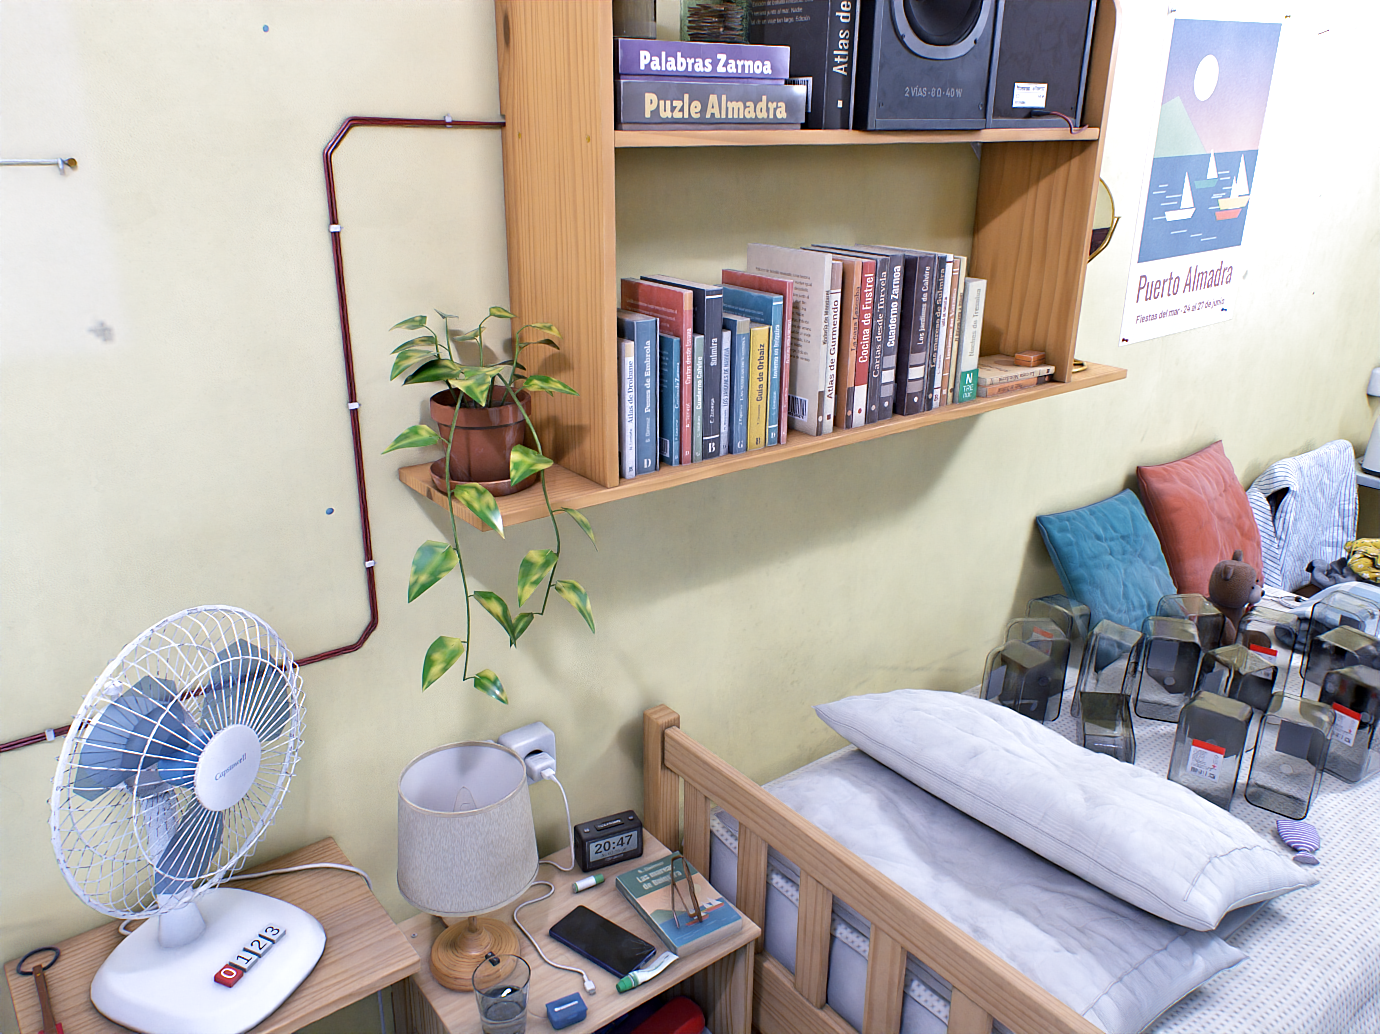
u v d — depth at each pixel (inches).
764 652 79.51
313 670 57.68
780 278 59.74
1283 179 106.32
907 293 65.78
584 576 67.12
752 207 66.97
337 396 54.21
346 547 56.82
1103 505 100.26
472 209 55.77
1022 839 63.89
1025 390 74.73
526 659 66.20
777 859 67.33
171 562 51.59
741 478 73.01
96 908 43.63
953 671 95.68
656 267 63.83
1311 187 110.24
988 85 62.54
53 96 43.67
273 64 48.19
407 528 58.68
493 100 54.82
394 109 51.94
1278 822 73.90
